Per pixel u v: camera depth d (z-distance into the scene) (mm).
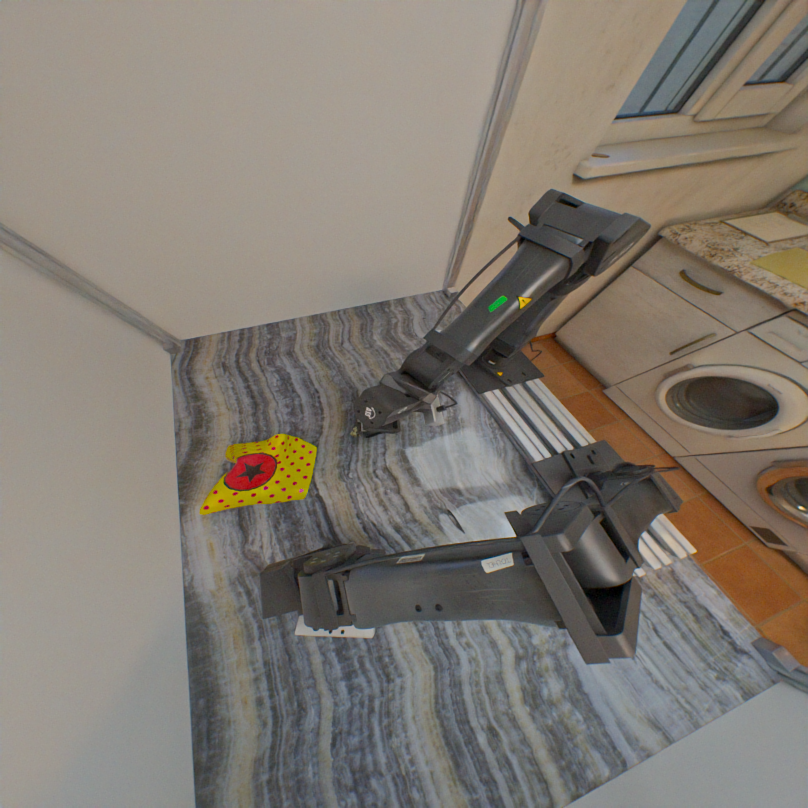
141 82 310
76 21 265
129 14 269
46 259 434
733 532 1233
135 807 278
